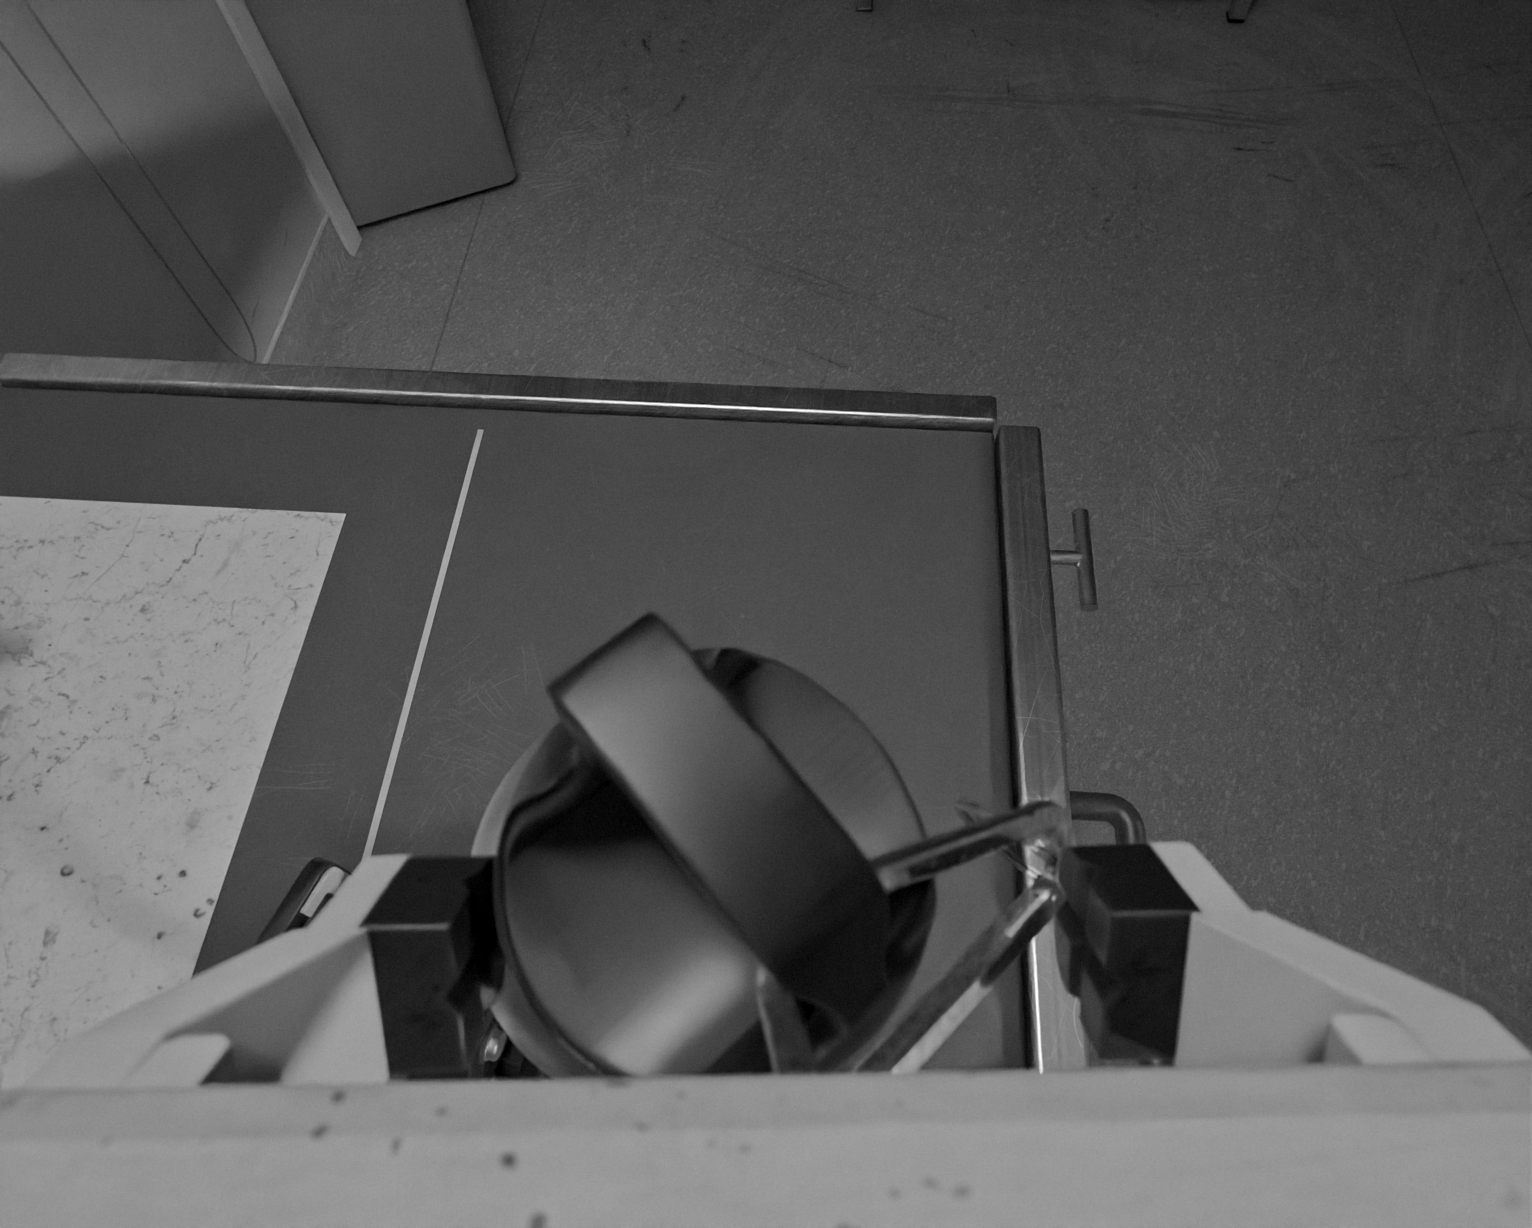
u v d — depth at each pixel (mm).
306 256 1688
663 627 85
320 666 550
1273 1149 56
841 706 114
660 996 100
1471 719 1377
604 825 103
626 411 635
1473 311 1752
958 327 1742
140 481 613
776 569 579
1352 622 1452
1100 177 1932
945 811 507
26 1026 460
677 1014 99
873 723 531
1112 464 1594
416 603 569
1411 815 1311
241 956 90
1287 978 87
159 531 594
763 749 81
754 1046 96
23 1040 457
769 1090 62
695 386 636
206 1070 74
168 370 646
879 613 564
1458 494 1561
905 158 1963
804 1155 56
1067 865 110
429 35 1626
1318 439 1616
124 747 527
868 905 80
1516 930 1239
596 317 1759
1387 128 1998
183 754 525
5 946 478
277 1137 58
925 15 2198
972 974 110
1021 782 507
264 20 1507
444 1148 57
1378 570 1495
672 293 1787
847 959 80
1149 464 1594
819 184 1927
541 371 1699
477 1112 60
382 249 1847
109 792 515
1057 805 119
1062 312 1758
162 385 643
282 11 1507
